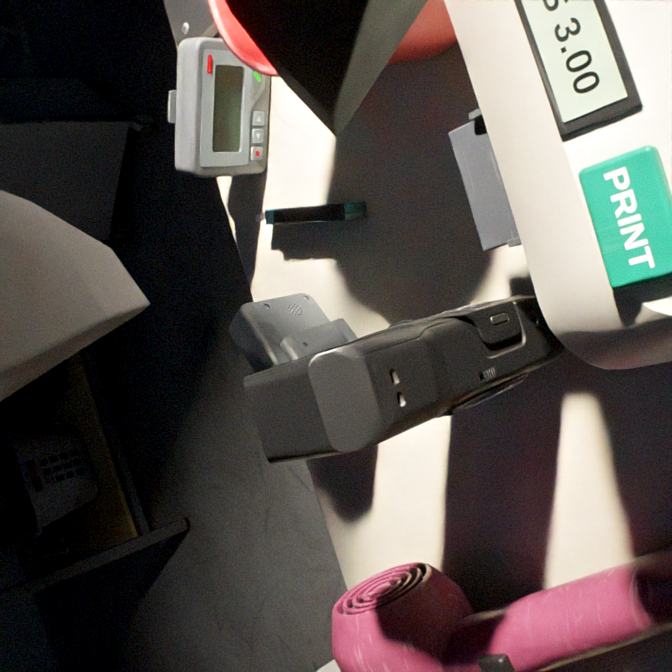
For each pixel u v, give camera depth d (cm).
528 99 17.2
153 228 220.8
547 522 35.0
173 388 230.6
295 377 23.4
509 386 28.8
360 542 45.3
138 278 233.0
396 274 38.9
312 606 201.8
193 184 201.6
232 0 7.0
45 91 202.6
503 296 34.4
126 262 236.7
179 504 243.8
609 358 17.8
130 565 285.2
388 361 23.7
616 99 15.2
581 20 15.3
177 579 257.7
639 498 31.2
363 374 23.0
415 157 36.4
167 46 198.5
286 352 39.1
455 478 38.7
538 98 16.8
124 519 232.6
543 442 34.4
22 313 6.2
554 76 16.1
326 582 194.8
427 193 36.4
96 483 241.3
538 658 30.8
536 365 30.4
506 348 29.2
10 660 353.1
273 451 25.0
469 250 35.3
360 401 22.9
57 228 8.0
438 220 36.2
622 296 16.3
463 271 35.8
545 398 33.9
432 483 40.0
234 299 198.2
